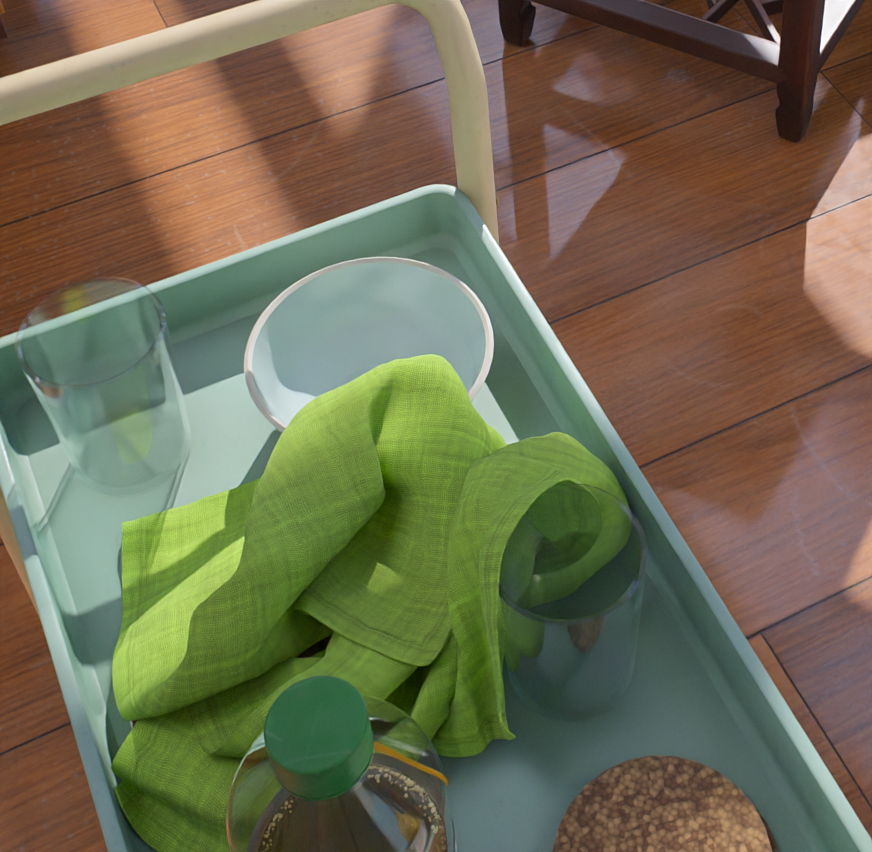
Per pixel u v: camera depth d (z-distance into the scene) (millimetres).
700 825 688
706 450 1588
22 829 1337
